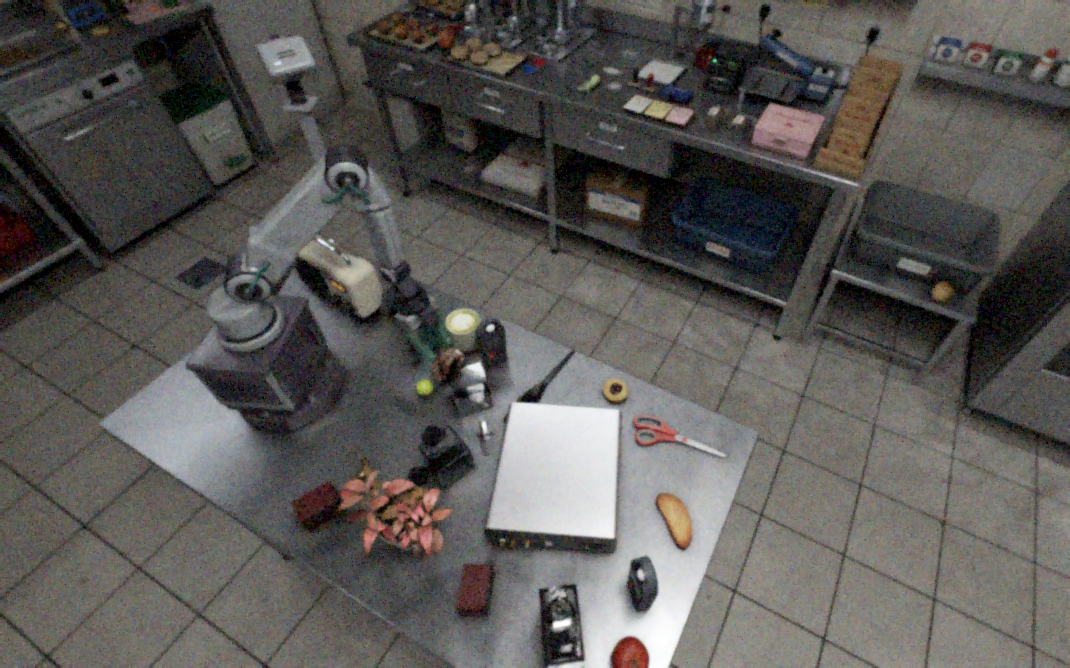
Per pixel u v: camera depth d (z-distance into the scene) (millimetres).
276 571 1909
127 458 2169
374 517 1005
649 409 1296
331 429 1248
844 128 1915
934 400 2405
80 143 2528
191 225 3067
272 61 1116
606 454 1133
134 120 2679
